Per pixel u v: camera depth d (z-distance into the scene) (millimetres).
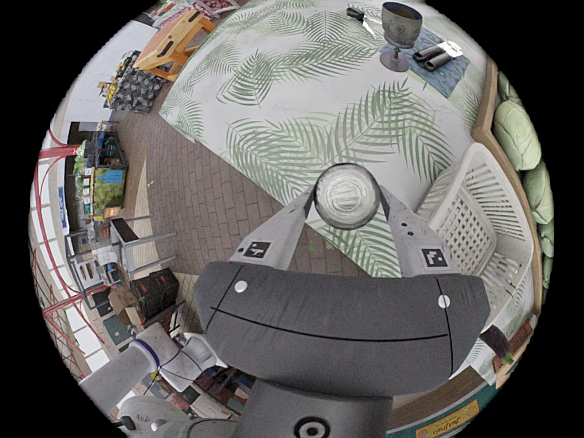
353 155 276
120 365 206
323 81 256
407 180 250
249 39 270
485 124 114
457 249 227
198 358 556
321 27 206
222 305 61
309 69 257
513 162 94
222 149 364
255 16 234
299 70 264
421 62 154
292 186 326
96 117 2192
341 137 275
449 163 208
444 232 235
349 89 245
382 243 287
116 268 4042
